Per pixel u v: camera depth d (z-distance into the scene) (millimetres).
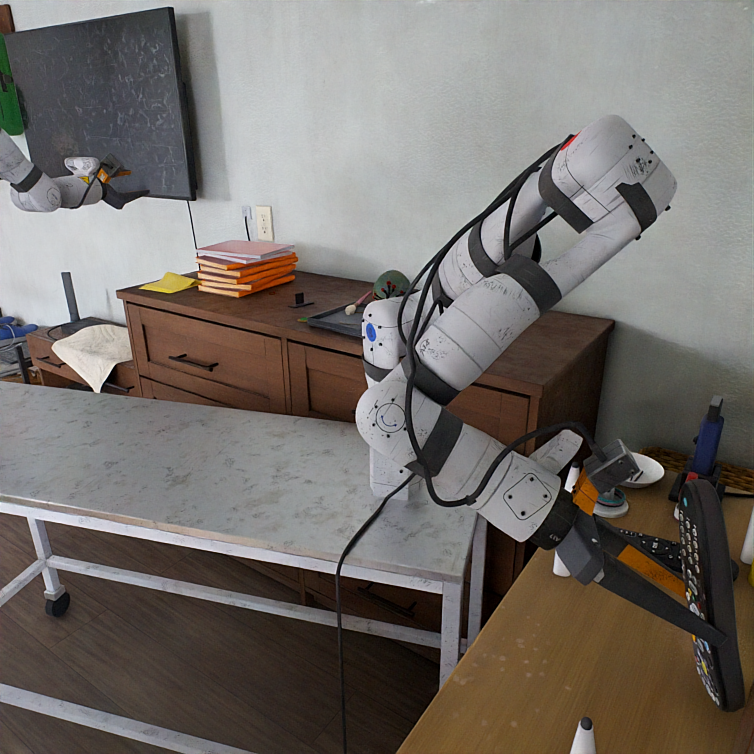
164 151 2034
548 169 605
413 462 571
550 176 597
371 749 1387
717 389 1409
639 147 567
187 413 1338
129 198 1618
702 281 1355
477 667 665
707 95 1241
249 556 949
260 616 1765
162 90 1948
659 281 1405
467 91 1513
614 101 1339
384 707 1487
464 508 999
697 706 618
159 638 1693
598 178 566
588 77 1352
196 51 1964
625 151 560
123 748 1395
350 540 916
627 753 573
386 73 1619
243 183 2033
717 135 1253
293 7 1713
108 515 998
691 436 1476
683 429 1481
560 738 588
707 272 1343
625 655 678
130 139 2111
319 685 1547
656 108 1298
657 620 725
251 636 1697
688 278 1369
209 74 1964
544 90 1412
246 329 1567
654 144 1322
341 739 1411
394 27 1566
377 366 948
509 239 681
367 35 1615
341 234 1873
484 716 610
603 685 642
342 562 880
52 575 1722
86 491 1056
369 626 1459
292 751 1385
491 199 1568
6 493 1053
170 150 2016
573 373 1307
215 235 2190
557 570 795
